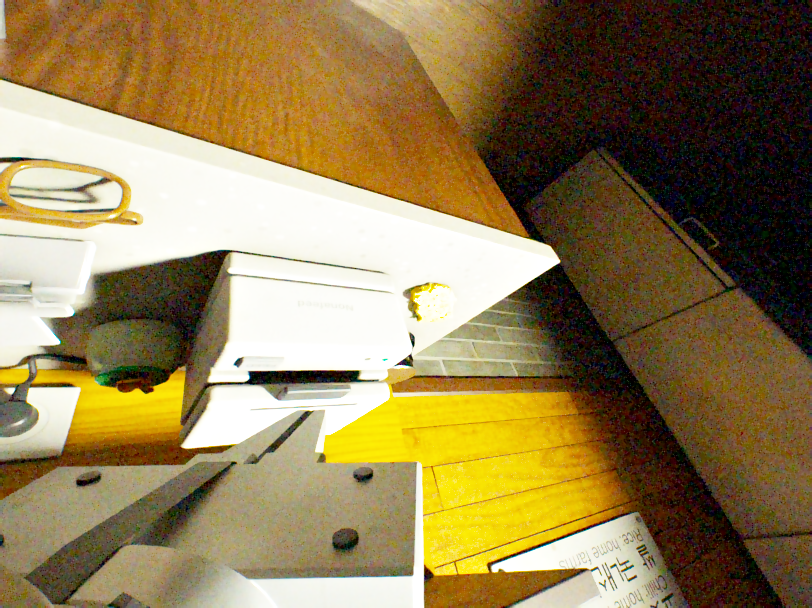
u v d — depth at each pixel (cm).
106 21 31.2
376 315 34.8
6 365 41.2
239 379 30.4
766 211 213.2
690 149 156.4
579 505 73.6
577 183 138.5
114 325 37.0
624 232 121.6
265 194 28.0
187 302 37.8
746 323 93.7
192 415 32.0
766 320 91.1
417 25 96.3
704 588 76.3
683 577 75.4
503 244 40.3
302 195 28.8
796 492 81.7
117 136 22.6
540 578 36.2
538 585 33.9
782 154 171.3
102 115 23.0
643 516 80.5
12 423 36.3
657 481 90.5
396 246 36.5
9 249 25.9
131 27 32.5
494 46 104.6
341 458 54.0
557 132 135.0
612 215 125.8
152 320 38.5
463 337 88.1
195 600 7.7
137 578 7.8
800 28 118.3
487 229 40.6
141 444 43.4
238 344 26.9
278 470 13.2
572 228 136.4
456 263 41.3
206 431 32.9
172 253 31.4
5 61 23.2
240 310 28.6
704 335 99.9
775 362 88.3
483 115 123.0
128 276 32.8
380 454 57.4
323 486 12.2
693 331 101.9
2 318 27.3
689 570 77.4
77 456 40.0
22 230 26.5
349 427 57.6
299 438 17.8
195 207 27.8
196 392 32.3
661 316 108.6
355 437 57.1
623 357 114.4
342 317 32.7
